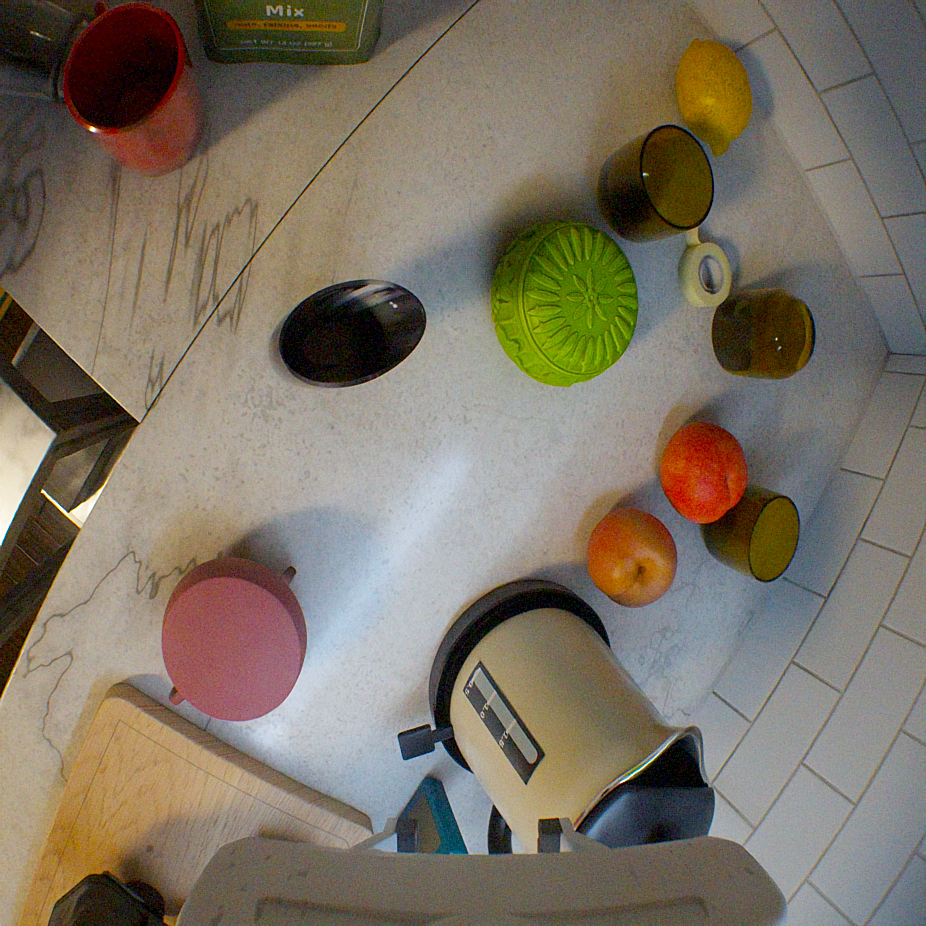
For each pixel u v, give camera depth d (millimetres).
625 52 437
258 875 153
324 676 441
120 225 344
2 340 1029
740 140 486
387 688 460
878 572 477
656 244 473
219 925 123
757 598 580
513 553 475
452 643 448
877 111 380
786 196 514
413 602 455
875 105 377
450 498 451
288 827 429
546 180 434
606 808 274
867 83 367
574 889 151
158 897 394
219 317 377
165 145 301
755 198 501
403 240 409
